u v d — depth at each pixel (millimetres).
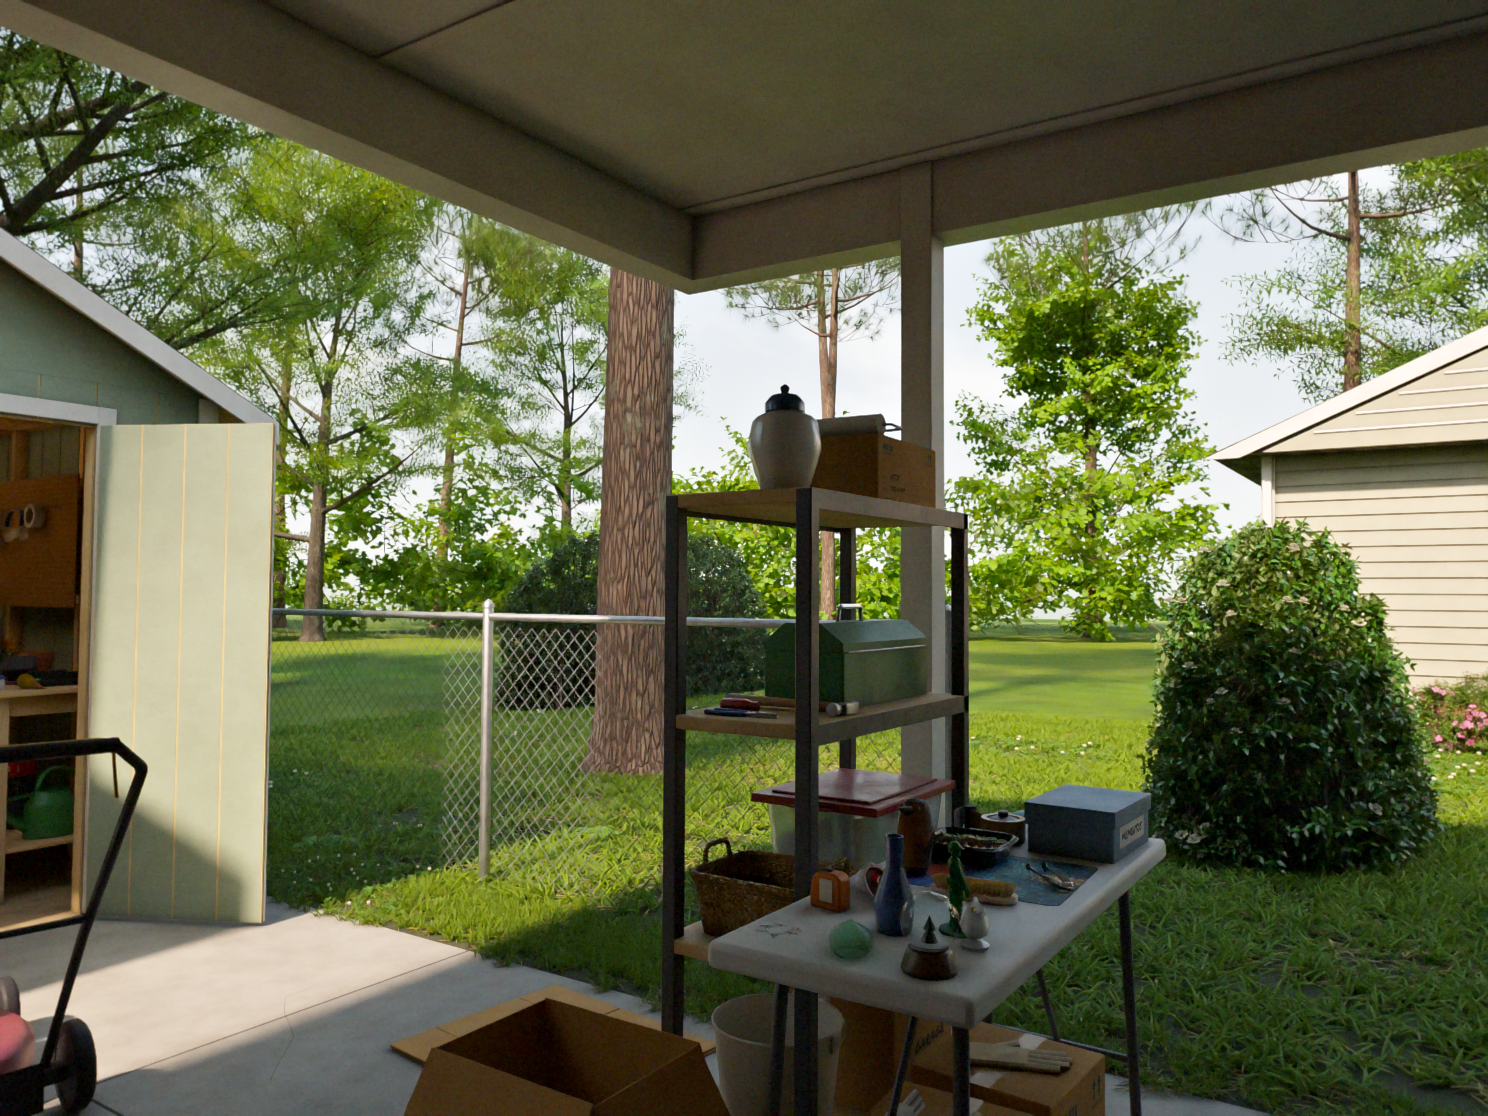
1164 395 33604
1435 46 2489
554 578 12036
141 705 4266
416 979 3622
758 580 30636
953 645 2748
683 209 3587
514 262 38649
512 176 2969
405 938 4049
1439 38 2472
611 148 3112
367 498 34542
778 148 3105
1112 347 32734
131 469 4313
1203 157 2763
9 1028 2790
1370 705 5324
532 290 38788
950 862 1817
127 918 4275
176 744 4242
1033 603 30650
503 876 4766
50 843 4610
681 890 2261
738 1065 2224
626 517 7643
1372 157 2606
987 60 2586
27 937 4034
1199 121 2772
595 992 3514
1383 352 27160
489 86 2735
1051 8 2355
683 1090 1968
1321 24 2414
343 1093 2797
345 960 3804
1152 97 2756
